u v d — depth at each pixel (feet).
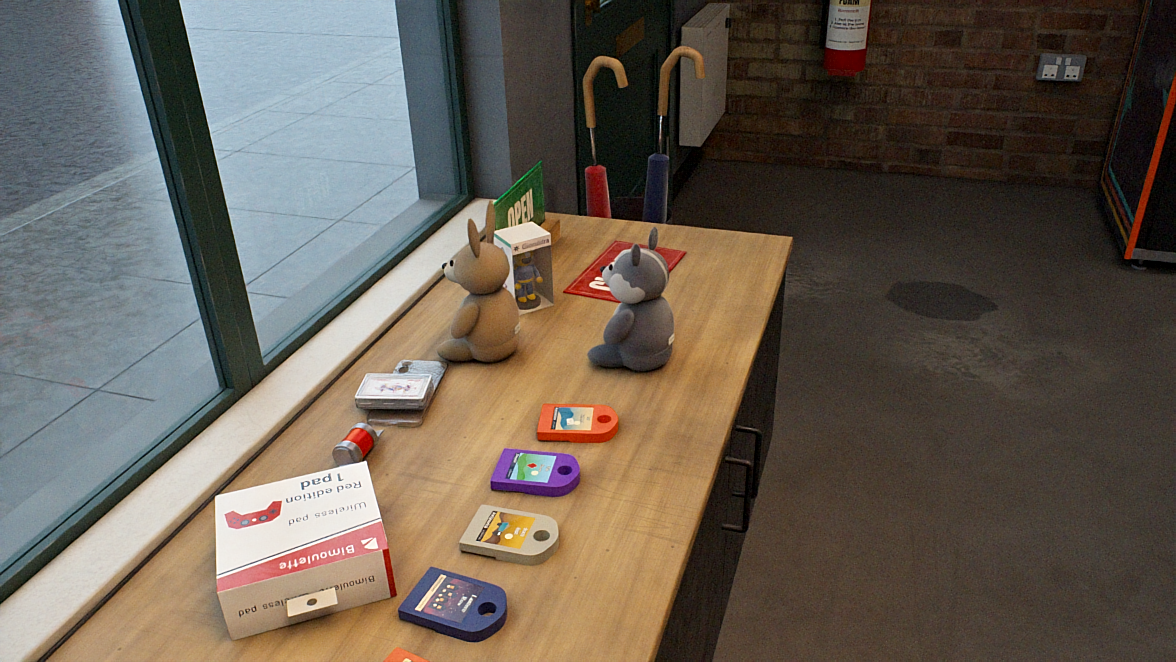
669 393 4.499
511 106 6.378
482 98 6.322
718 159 12.867
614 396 4.490
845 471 6.801
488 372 4.715
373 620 3.283
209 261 4.136
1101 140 11.235
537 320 5.181
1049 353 8.156
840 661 5.300
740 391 4.503
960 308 8.920
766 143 12.552
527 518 3.655
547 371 4.707
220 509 3.479
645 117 9.992
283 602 3.218
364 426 4.106
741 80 12.266
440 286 5.589
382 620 3.282
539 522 3.632
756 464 4.768
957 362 8.069
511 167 6.518
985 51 11.178
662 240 6.089
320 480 3.615
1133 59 10.184
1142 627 5.454
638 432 4.226
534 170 5.820
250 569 3.196
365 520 3.402
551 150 7.234
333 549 3.272
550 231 5.976
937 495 6.538
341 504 3.485
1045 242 10.180
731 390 4.507
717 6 11.603
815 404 7.568
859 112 11.976
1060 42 10.880
